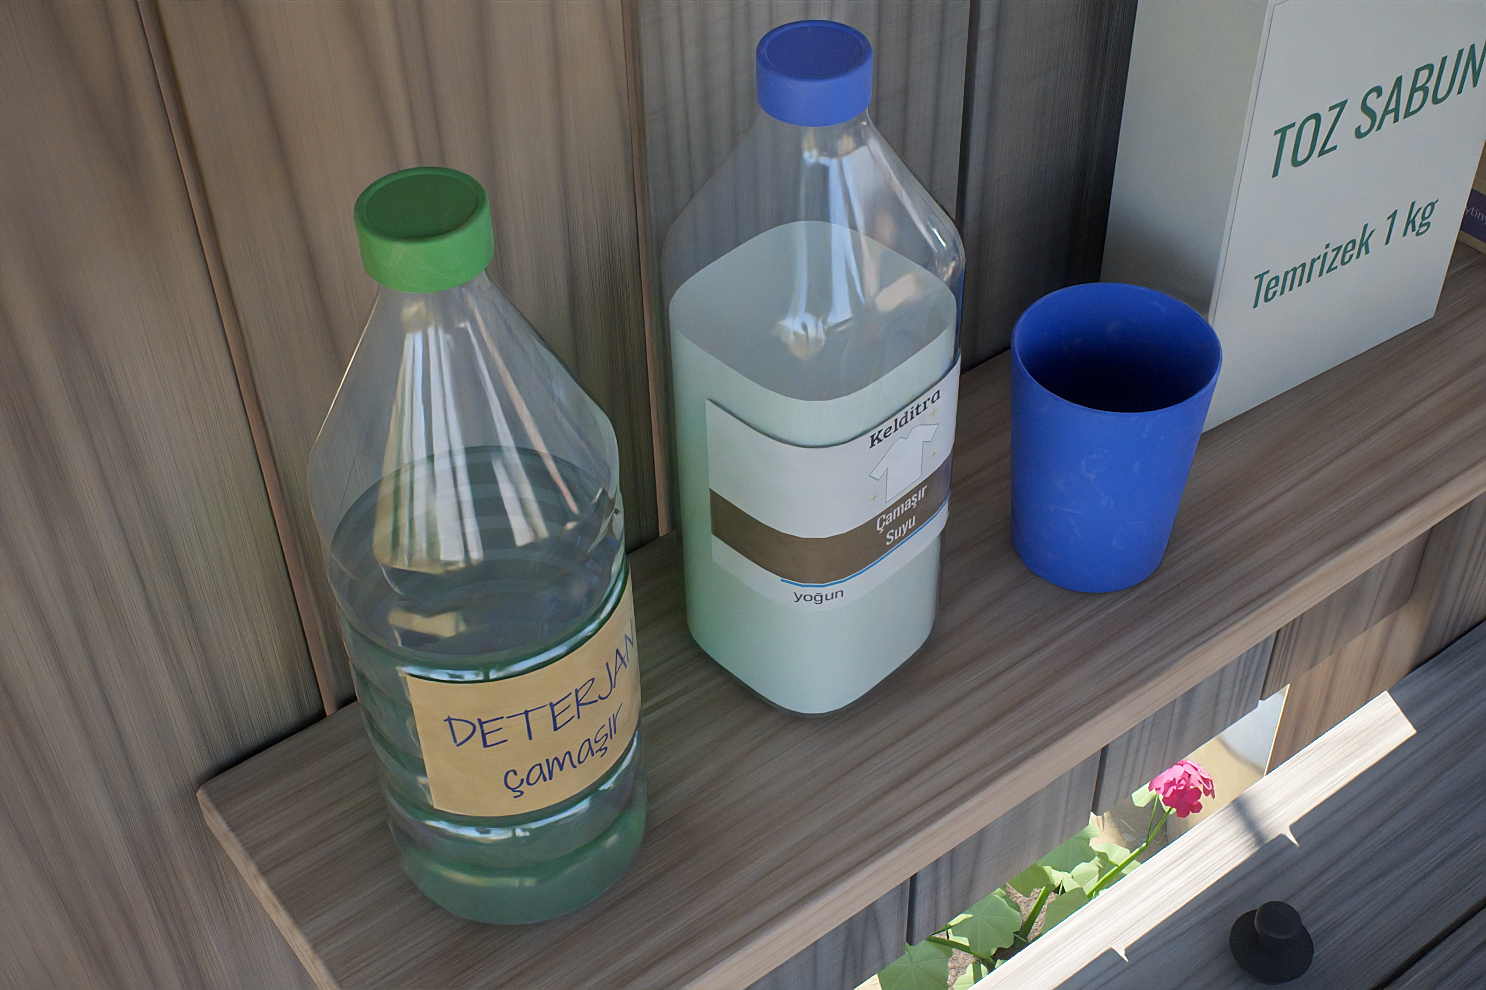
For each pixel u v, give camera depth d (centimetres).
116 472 57.4
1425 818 122.9
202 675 64.2
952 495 75.7
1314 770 125.7
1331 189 72.5
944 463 63.6
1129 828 222.1
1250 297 73.8
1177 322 69.2
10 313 52.2
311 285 57.9
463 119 57.9
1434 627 130.2
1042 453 67.6
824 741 67.1
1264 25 64.6
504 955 61.2
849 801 65.2
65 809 63.8
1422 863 120.5
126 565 59.6
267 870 63.7
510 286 62.9
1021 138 75.2
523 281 63.2
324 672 68.5
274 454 60.9
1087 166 78.9
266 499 61.6
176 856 68.4
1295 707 144.6
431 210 47.2
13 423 54.2
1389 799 124.0
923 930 110.9
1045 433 66.8
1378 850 121.2
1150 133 71.7
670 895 62.7
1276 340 76.7
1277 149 69.1
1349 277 77.0
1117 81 77.0
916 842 64.3
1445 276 84.9
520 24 57.3
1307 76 67.5
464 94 57.5
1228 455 77.0
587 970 60.8
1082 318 70.5
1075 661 69.5
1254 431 78.0
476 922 62.1
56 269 52.3
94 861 66.0
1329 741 127.4
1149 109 71.2
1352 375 80.3
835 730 67.4
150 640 61.9
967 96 72.3
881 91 68.6
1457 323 82.6
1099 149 78.8
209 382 57.6
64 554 57.9
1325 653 125.3
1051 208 79.0
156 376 56.3
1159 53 69.5
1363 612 125.4
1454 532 123.5
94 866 66.1
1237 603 71.3
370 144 56.4
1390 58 69.6
